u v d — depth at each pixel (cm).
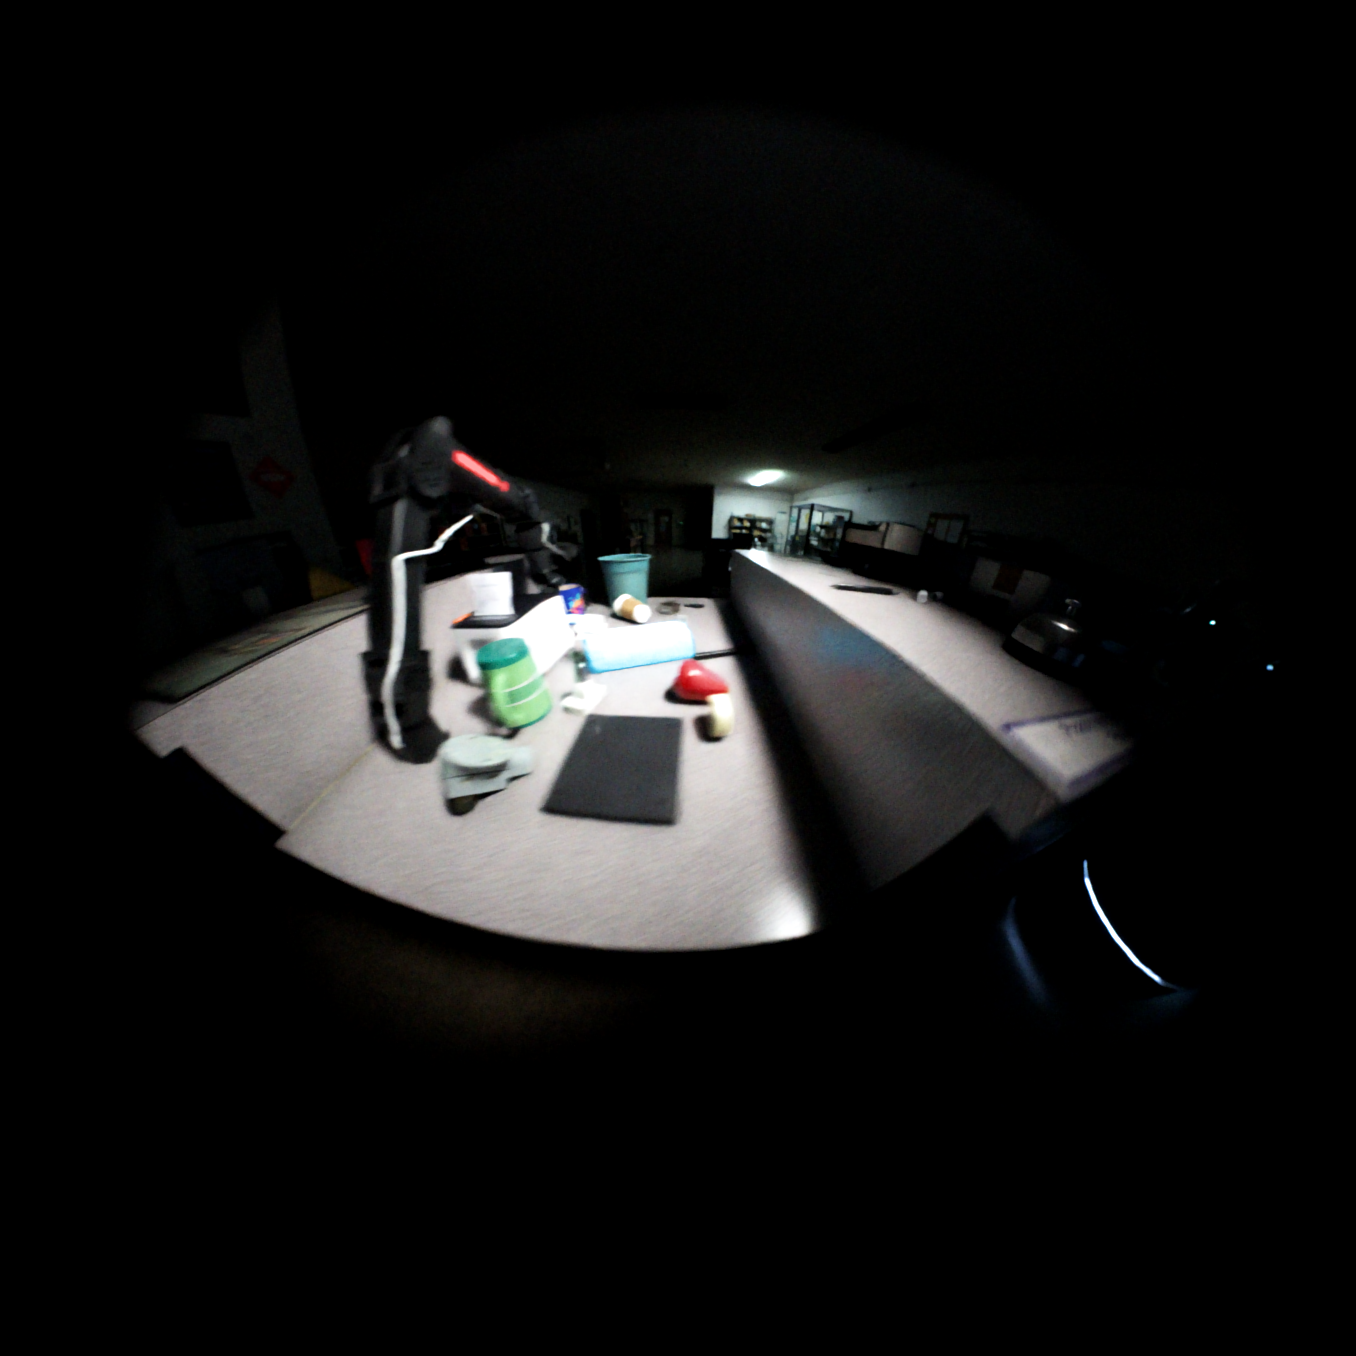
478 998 43.1
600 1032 43.4
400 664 21.4
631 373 210.1
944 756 12.4
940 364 127.2
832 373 185.3
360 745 23.3
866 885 17.3
